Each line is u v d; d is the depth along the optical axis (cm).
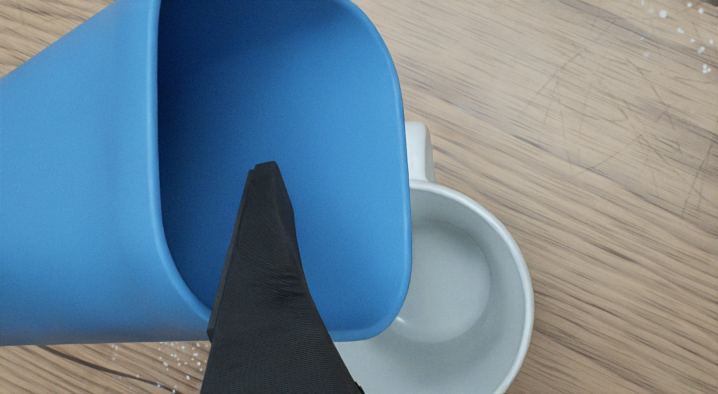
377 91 20.9
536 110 48.5
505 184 48.7
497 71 48.7
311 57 21.2
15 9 51.8
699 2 47.5
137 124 15.8
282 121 22.1
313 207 21.5
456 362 43.2
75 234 16.8
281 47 21.1
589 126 48.2
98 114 16.6
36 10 51.6
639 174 47.9
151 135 15.6
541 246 48.6
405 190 20.3
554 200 48.5
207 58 21.5
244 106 22.4
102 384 51.5
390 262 20.2
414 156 36.9
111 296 16.9
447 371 42.5
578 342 48.4
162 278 15.5
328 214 21.3
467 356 43.0
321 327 13.1
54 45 18.6
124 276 16.3
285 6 19.7
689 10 47.5
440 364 43.9
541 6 48.4
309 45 21.0
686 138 47.6
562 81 48.3
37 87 18.1
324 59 21.1
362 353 42.8
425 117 49.2
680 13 47.6
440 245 48.6
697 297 47.7
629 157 48.0
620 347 48.2
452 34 49.0
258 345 13.0
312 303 13.7
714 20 47.4
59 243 17.2
